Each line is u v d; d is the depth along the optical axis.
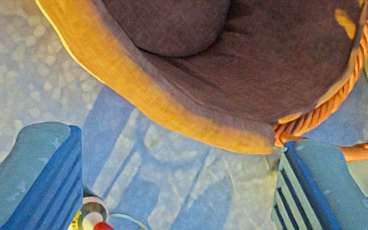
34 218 0.097
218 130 0.364
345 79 0.424
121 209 0.528
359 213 0.098
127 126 0.512
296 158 0.116
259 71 0.475
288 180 0.120
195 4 0.504
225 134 0.368
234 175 0.596
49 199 0.104
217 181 0.585
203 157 0.568
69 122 0.480
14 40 0.439
